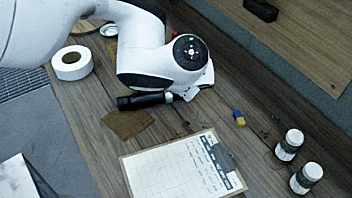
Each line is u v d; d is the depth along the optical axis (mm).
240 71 1047
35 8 320
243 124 860
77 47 1048
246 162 788
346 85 675
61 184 1614
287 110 904
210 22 1103
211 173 757
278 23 795
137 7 488
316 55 722
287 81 890
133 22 491
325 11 643
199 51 470
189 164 775
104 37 1184
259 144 831
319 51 708
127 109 911
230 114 908
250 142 835
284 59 862
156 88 516
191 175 752
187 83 525
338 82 693
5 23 290
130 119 883
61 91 961
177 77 491
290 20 751
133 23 491
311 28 701
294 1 712
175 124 876
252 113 913
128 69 481
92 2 415
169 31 1222
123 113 899
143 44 485
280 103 921
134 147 815
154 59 471
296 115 875
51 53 355
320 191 727
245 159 795
